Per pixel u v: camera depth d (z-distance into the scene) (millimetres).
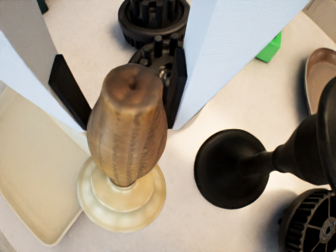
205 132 240
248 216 216
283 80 265
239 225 213
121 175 61
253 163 159
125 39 268
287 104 255
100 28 274
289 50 281
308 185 227
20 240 191
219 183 211
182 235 209
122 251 200
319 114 62
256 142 232
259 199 222
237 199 213
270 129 245
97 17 281
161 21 226
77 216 190
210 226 212
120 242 203
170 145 235
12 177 210
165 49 227
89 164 174
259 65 269
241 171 187
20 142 222
